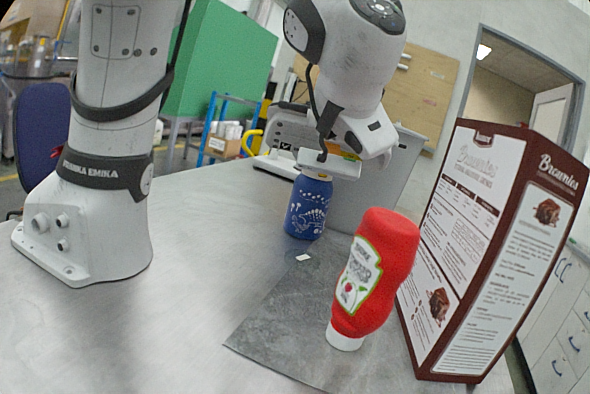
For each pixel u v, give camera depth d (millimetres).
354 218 651
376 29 277
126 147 287
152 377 222
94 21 194
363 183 619
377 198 638
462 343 282
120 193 301
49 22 2301
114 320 263
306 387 268
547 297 1594
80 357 203
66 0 2351
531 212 234
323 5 317
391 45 292
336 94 366
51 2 2126
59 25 2448
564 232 236
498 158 271
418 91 1911
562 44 1427
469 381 301
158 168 3373
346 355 323
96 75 235
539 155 218
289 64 2146
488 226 265
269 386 258
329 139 420
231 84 2812
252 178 864
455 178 365
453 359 290
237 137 2588
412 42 1844
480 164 307
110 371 207
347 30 292
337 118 389
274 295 396
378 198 639
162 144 4438
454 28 1718
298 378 275
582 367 925
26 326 195
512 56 2928
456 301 284
